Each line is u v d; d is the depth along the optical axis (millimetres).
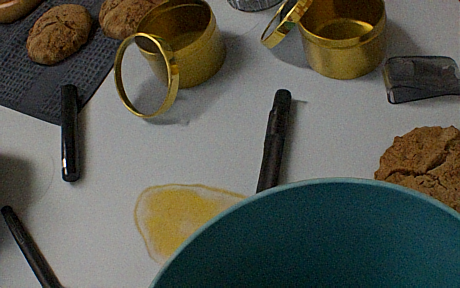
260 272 267
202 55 419
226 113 416
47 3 591
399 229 234
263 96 416
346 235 254
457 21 406
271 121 382
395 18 427
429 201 201
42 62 515
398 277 256
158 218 375
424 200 203
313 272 275
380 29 369
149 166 407
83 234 386
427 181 303
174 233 364
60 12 527
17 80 524
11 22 596
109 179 410
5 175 449
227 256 248
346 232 253
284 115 383
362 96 389
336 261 269
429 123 358
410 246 237
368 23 429
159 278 216
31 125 478
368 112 379
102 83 482
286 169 370
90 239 381
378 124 370
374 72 399
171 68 397
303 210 242
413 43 405
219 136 405
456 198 292
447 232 208
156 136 423
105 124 448
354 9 427
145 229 373
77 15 520
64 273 369
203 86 441
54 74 509
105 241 376
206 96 433
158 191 390
